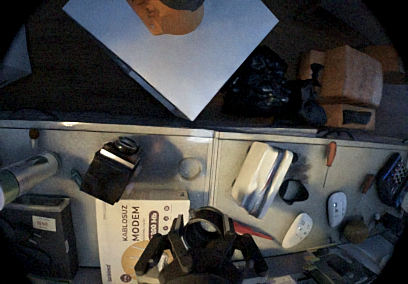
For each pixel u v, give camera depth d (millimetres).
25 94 1181
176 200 422
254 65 1184
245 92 1215
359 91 1239
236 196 455
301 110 1259
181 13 385
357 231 566
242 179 461
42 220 378
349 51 1209
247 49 512
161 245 226
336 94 1279
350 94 1230
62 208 393
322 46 1545
